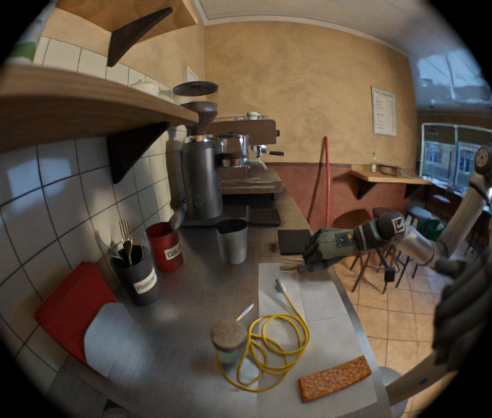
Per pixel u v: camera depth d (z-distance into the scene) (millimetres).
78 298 160
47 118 87
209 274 433
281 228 655
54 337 89
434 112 1994
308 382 151
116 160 353
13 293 72
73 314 139
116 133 333
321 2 610
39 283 137
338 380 139
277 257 488
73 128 164
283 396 143
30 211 142
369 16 563
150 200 561
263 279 407
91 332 153
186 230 674
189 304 335
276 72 1126
